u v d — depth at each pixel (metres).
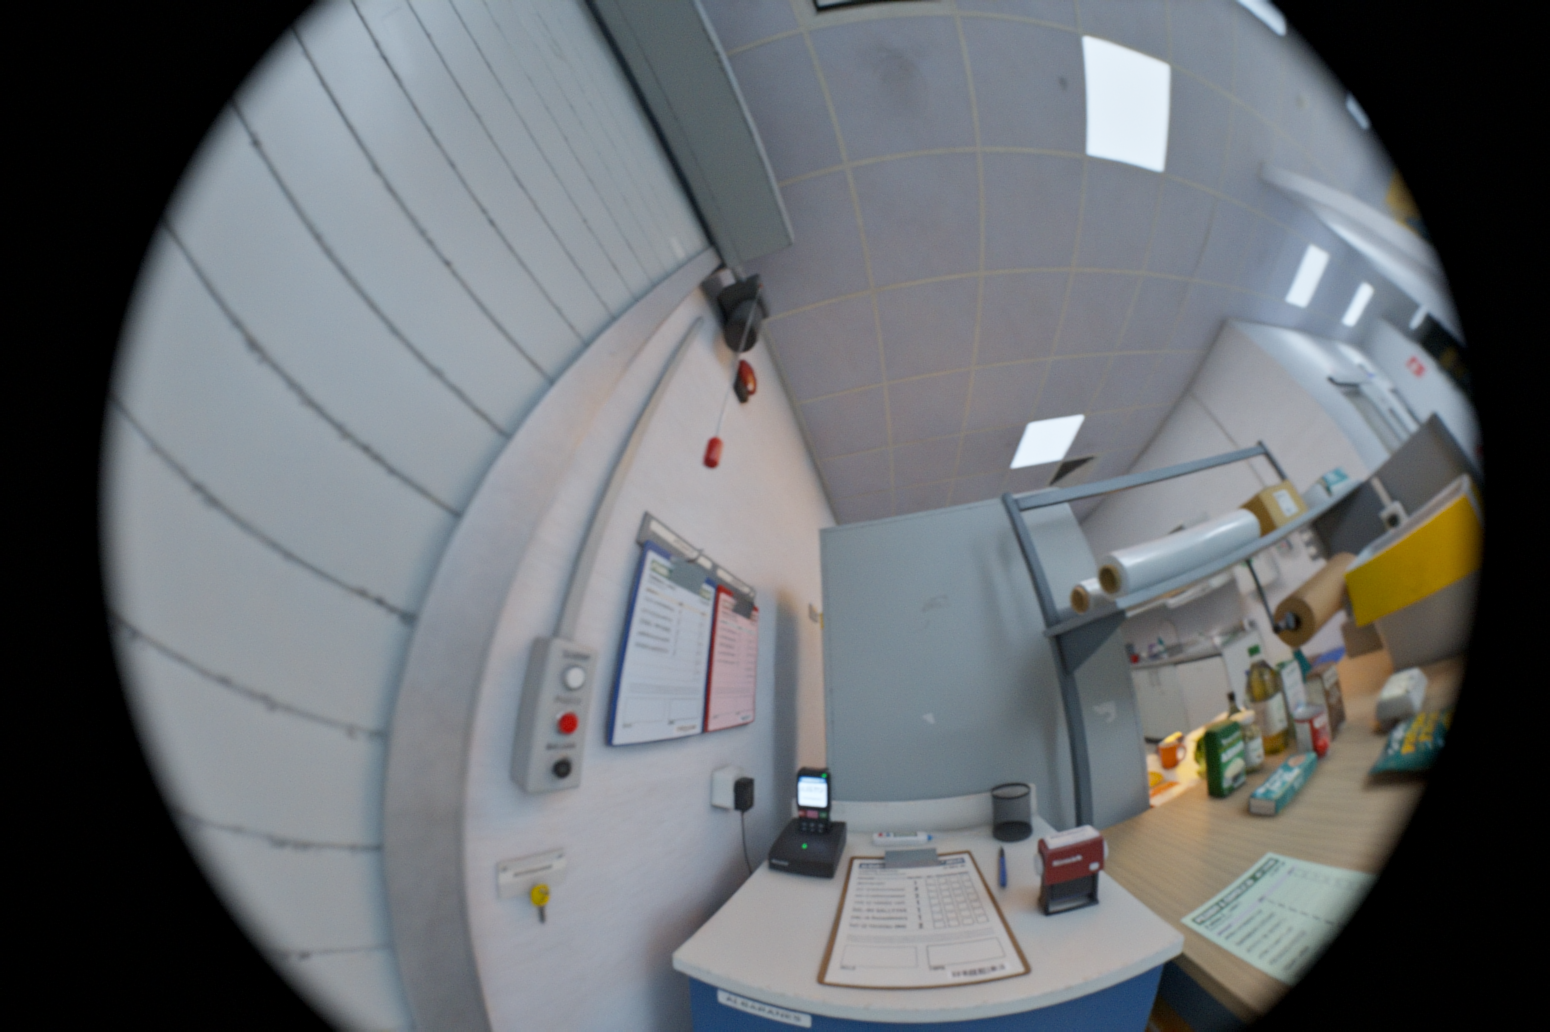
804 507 1.740
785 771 0.780
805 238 1.032
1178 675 1.105
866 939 0.138
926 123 0.559
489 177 0.110
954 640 0.652
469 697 0.110
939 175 0.734
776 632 0.966
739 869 0.409
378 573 0.080
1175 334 0.941
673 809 0.341
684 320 0.691
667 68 0.237
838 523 3.185
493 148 0.097
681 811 0.354
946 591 0.726
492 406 0.170
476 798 0.118
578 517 0.346
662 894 0.230
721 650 0.585
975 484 2.561
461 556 0.131
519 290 0.182
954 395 1.740
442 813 0.056
